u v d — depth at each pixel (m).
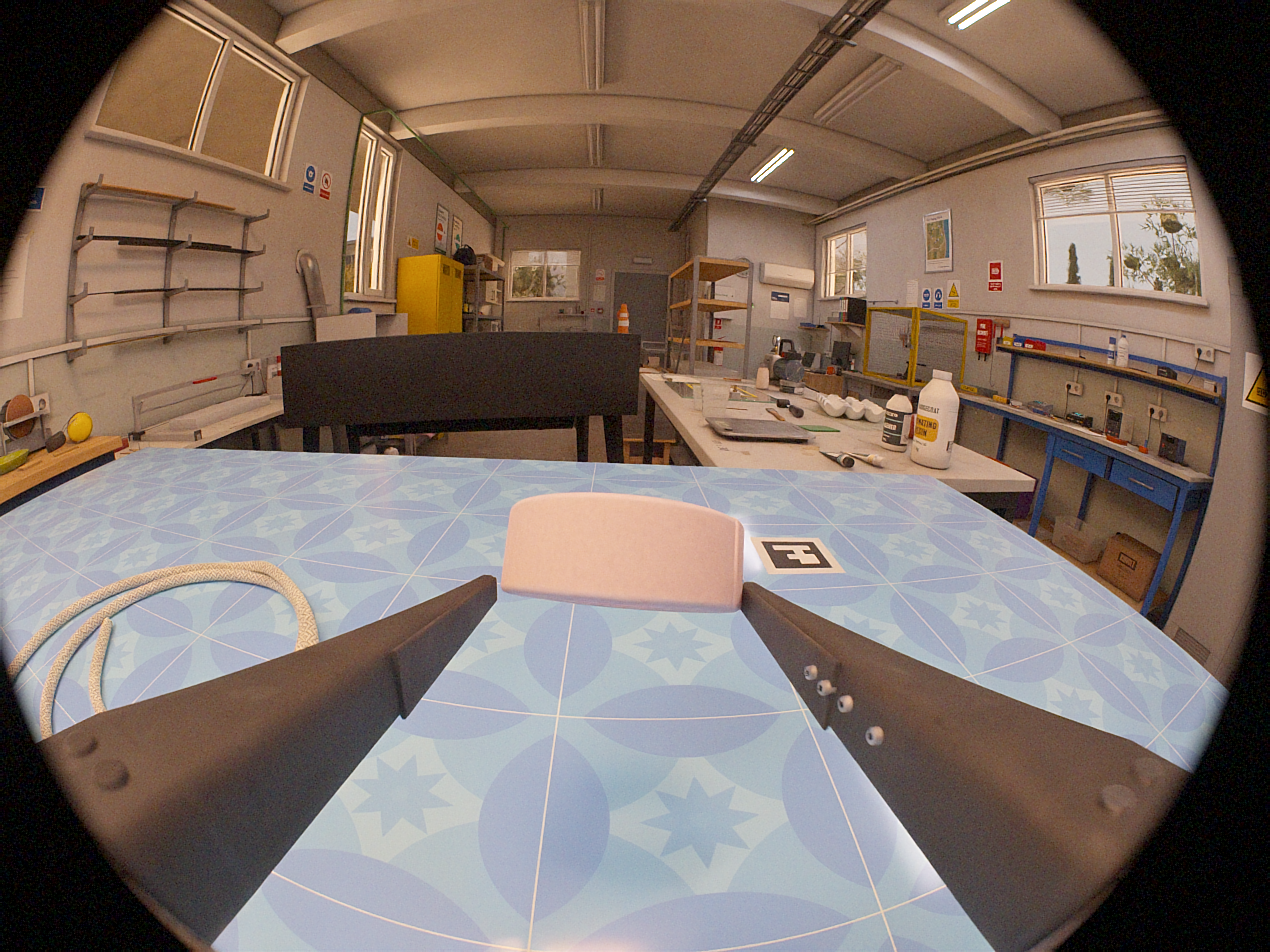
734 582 0.118
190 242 1.182
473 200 5.977
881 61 1.820
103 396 0.937
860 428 1.180
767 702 0.233
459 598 0.102
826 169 4.207
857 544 0.435
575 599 0.113
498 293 7.315
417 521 0.450
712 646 0.286
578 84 2.871
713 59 2.360
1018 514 2.243
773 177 4.836
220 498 0.450
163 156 0.899
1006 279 2.585
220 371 1.740
